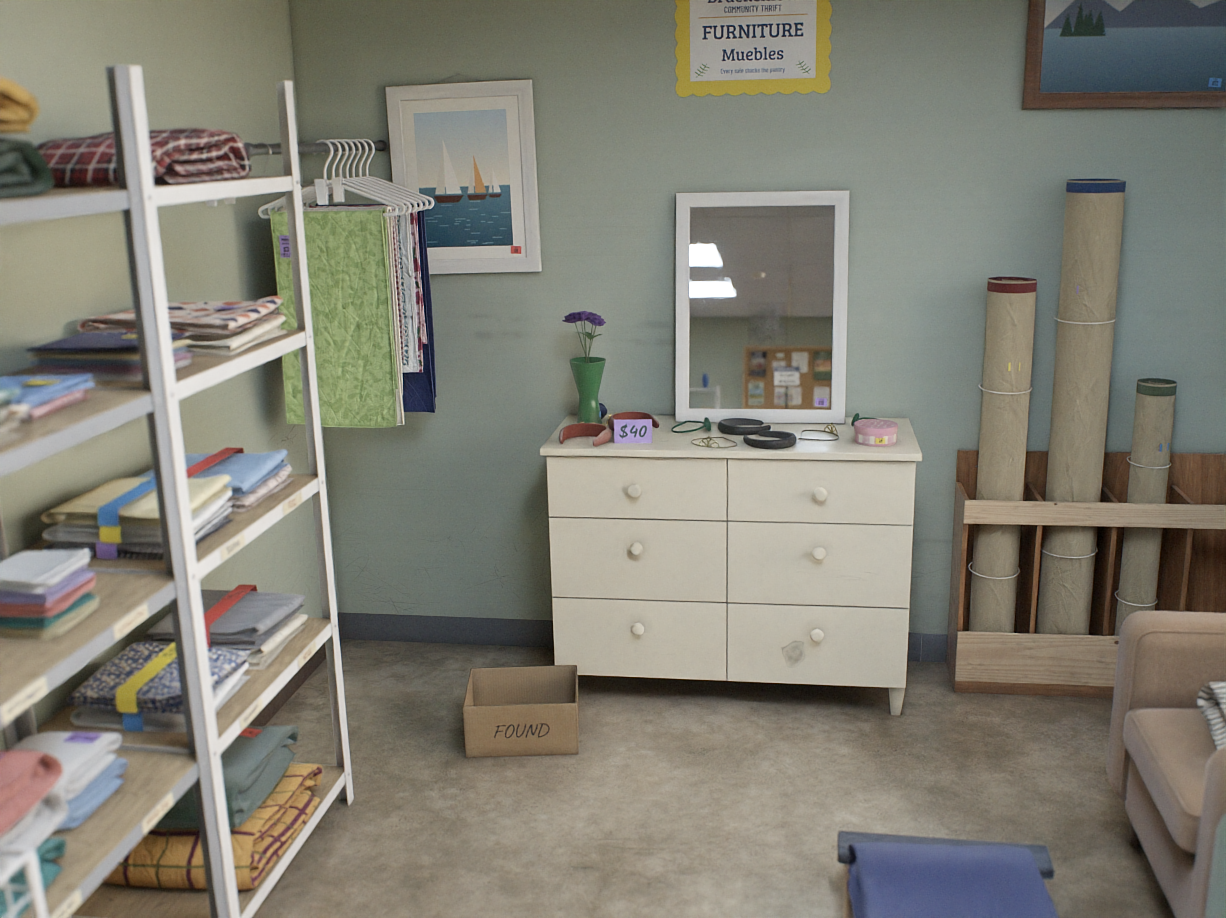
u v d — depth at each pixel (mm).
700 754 3437
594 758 3429
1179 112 3463
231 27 3384
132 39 2879
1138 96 3450
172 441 2269
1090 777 3255
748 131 3656
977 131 3559
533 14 3661
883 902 2385
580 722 3643
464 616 4211
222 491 2608
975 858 2487
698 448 3491
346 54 3775
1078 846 2942
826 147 3634
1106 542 3645
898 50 3534
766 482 3476
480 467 4061
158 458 2267
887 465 3411
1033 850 2662
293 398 3530
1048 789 3202
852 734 3528
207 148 2558
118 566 2376
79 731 2524
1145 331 3632
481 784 3304
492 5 3672
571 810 3165
